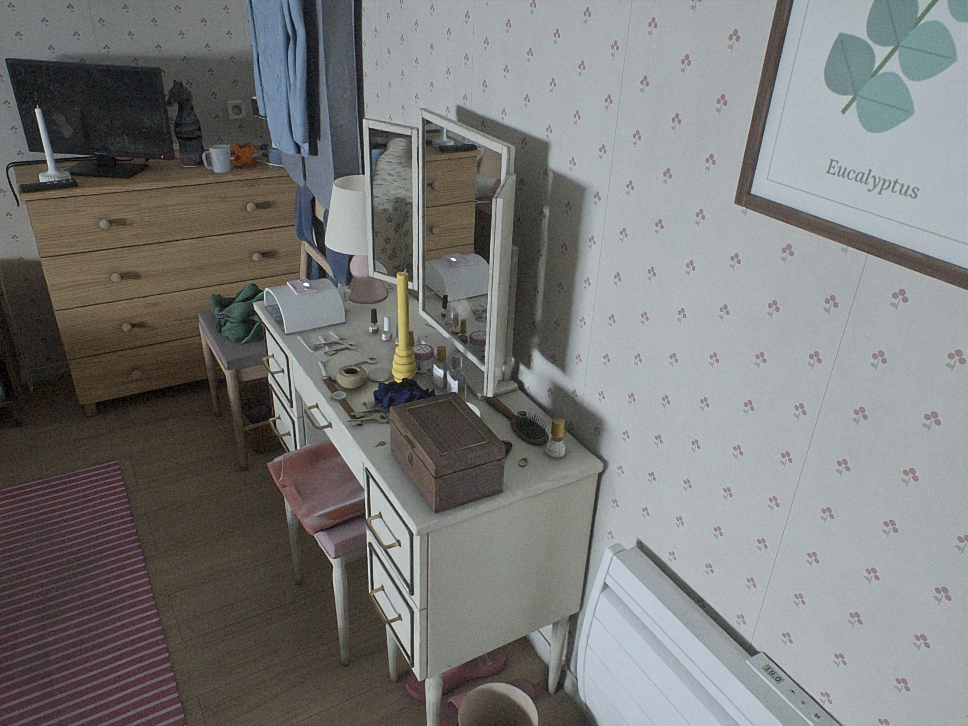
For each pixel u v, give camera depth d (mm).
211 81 3041
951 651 1023
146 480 2674
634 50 1291
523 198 1684
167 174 2792
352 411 1737
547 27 1483
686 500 1422
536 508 1584
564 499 1617
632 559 1516
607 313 1508
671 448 1427
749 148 1107
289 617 2168
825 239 1050
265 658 2045
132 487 2638
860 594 1128
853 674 1172
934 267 913
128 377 2975
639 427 1497
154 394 3159
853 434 1078
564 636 1874
